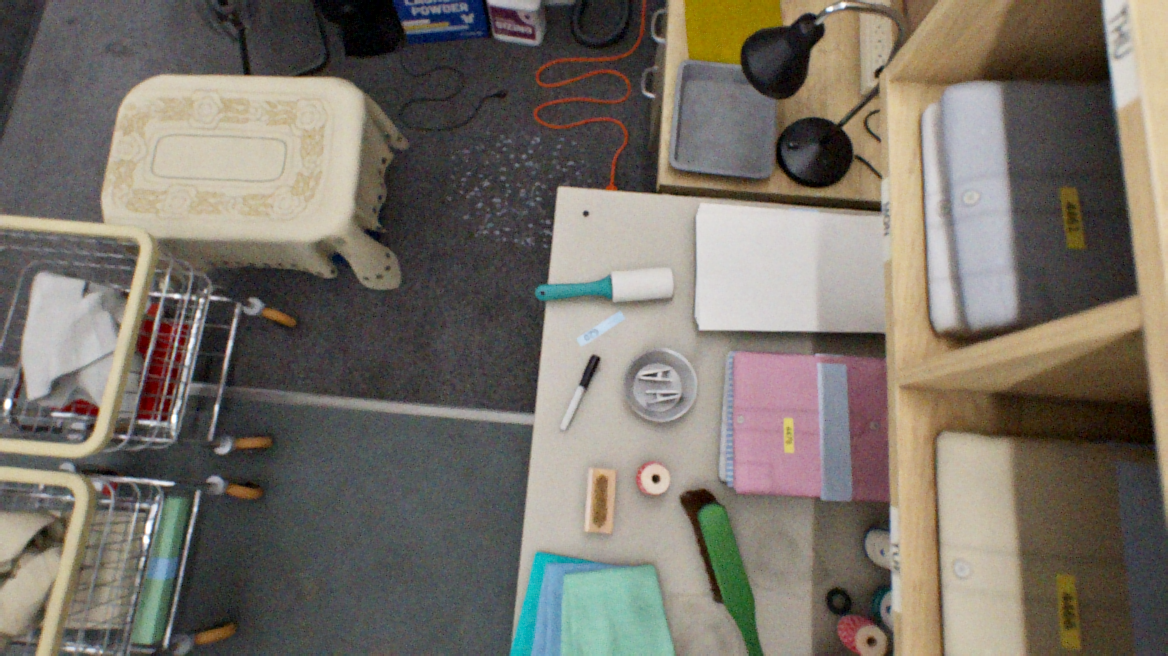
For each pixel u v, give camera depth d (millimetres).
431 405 1875
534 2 1967
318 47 2155
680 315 1033
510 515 1805
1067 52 518
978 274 469
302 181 1629
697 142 1190
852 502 966
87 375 1399
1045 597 440
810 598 934
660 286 994
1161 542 446
